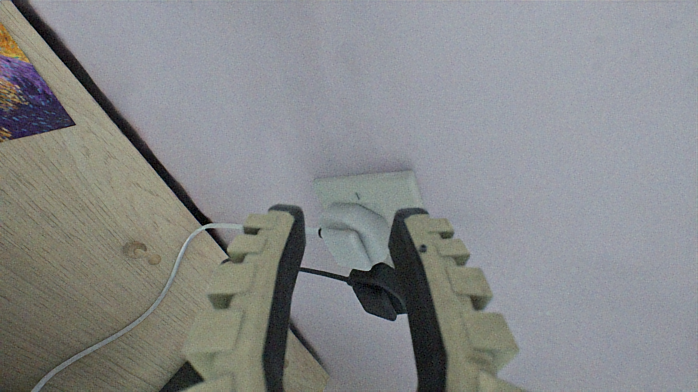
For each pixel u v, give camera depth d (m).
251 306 0.063
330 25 0.125
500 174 0.126
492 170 0.127
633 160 0.097
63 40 0.297
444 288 0.070
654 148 0.092
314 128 0.173
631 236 0.113
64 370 0.290
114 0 0.202
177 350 0.377
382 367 0.424
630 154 0.096
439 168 0.142
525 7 0.087
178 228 0.379
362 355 0.442
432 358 0.060
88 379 0.305
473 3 0.093
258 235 0.082
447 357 0.058
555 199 0.120
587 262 0.131
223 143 0.249
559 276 0.144
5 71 0.257
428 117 0.128
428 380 0.058
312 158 0.193
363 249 0.169
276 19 0.139
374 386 0.535
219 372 0.052
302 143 0.189
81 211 0.301
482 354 0.057
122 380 0.329
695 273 0.109
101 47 0.260
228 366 0.053
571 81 0.092
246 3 0.142
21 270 0.267
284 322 0.070
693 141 0.086
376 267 0.206
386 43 0.117
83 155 0.302
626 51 0.081
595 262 0.128
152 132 0.326
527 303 0.169
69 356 0.293
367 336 0.370
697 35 0.073
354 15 0.117
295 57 0.147
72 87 0.295
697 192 0.093
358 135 0.157
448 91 0.116
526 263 0.150
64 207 0.290
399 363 0.369
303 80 0.154
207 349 0.055
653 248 0.111
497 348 0.058
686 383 0.143
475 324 0.062
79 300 0.299
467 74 0.108
